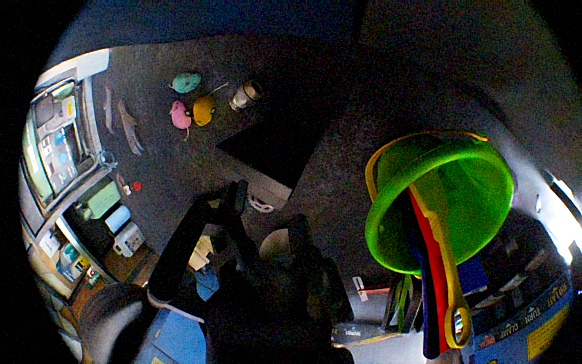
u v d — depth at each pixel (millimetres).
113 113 338
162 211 559
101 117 367
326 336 78
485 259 345
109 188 577
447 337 68
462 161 183
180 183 422
